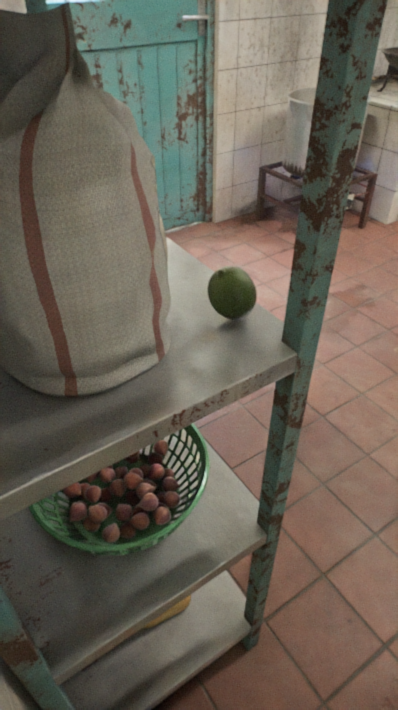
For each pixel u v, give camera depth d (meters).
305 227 0.434
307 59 2.600
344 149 0.382
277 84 2.580
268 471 0.674
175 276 0.641
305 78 2.662
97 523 0.737
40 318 0.405
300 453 1.532
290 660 1.082
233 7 2.218
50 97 0.321
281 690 1.037
